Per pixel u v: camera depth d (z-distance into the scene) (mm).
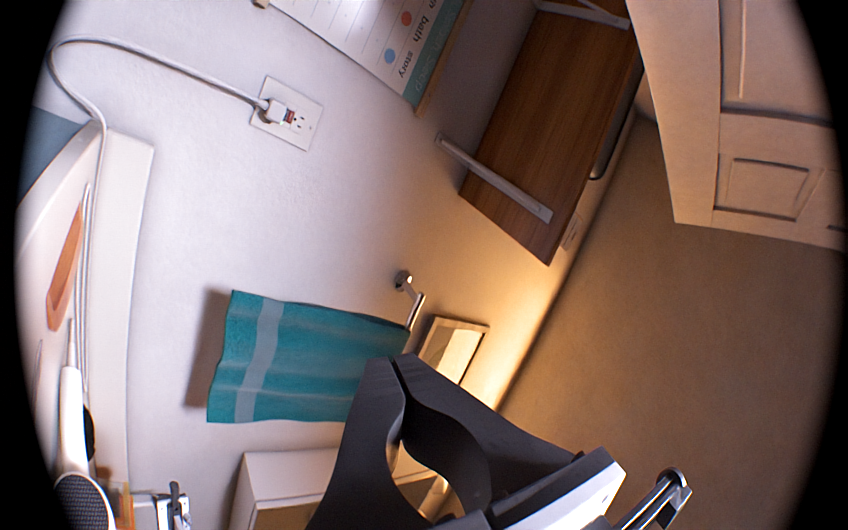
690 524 874
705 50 306
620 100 650
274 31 462
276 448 802
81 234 285
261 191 553
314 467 840
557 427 1346
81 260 324
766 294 835
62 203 210
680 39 316
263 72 478
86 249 348
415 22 591
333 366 685
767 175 438
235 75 452
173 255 487
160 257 472
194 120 437
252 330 543
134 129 378
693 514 877
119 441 486
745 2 216
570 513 66
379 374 115
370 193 693
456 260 939
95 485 209
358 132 624
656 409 1076
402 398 106
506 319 1243
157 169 424
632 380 1165
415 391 110
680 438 986
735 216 635
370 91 604
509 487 82
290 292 665
